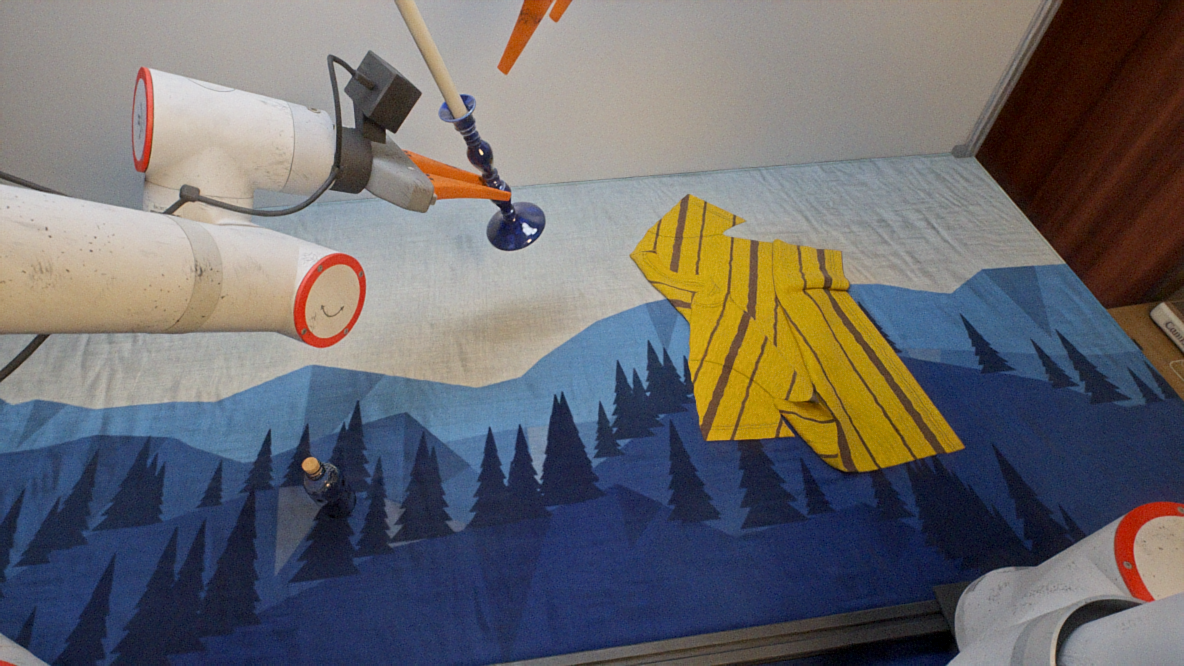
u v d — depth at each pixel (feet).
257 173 1.673
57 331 1.070
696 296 2.979
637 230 3.315
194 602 2.119
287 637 2.051
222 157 1.589
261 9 2.645
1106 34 4.170
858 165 3.682
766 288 3.040
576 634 2.060
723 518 2.313
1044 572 1.686
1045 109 4.728
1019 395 2.658
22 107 2.826
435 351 2.803
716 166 3.622
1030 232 3.315
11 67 2.685
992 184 3.574
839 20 3.022
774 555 2.226
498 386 2.684
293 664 2.000
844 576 2.180
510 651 2.027
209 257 1.268
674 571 2.191
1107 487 2.390
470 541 2.257
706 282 3.012
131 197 3.270
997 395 2.658
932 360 2.776
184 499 2.354
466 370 2.737
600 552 2.233
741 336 2.815
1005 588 1.848
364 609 2.108
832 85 3.300
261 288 1.406
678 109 3.295
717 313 2.912
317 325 1.592
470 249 3.221
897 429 2.544
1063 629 1.209
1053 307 2.977
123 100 2.866
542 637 2.054
